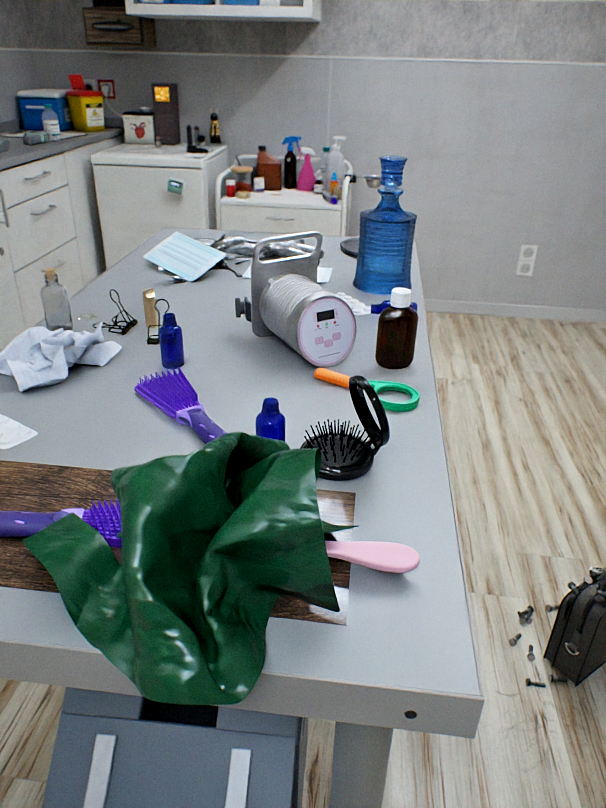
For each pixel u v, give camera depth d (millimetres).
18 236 2360
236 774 835
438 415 796
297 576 475
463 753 1278
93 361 884
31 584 529
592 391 2694
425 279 3416
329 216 2811
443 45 2879
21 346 891
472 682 456
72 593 501
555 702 1385
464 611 515
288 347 970
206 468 486
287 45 2955
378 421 677
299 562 468
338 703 465
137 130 3087
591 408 2562
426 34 2866
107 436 735
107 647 473
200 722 901
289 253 1340
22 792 1193
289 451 497
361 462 674
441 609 516
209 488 489
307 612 509
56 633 486
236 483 559
